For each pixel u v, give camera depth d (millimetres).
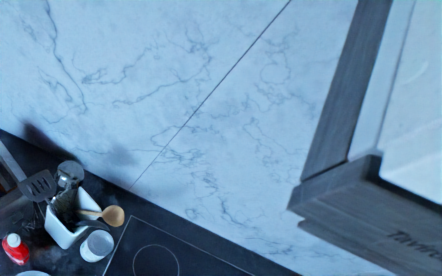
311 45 381
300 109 459
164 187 822
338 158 171
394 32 178
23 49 615
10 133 958
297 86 432
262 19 380
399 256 183
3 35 607
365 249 192
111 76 571
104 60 546
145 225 907
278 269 900
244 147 573
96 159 858
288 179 592
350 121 177
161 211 925
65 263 875
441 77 135
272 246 833
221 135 573
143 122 639
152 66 511
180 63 483
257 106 487
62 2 485
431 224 152
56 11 504
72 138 820
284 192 629
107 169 878
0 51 651
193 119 570
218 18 402
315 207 179
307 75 413
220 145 596
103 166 874
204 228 915
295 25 370
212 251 903
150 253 888
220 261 892
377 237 178
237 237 877
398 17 181
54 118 777
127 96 596
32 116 816
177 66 490
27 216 830
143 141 694
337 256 737
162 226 914
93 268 875
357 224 176
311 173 187
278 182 612
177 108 565
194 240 909
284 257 854
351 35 218
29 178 608
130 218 911
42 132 865
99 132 741
